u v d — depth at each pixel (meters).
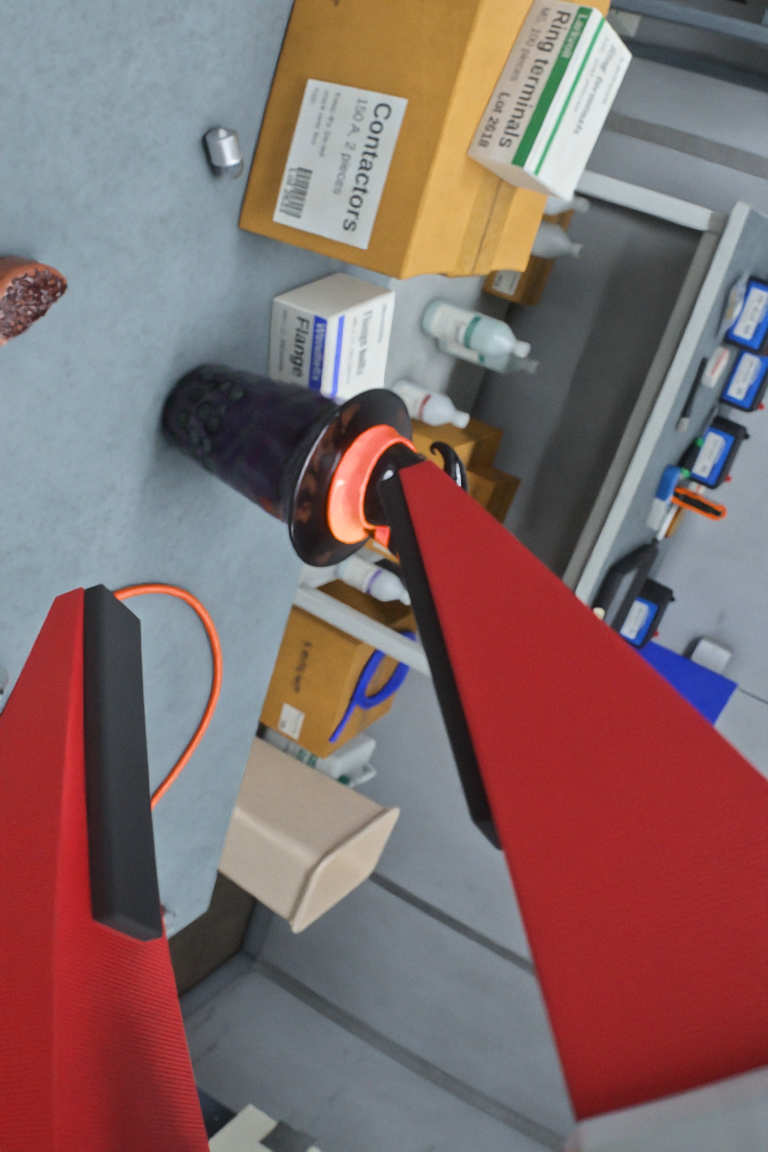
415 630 2.688
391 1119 3.086
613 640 0.058
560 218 2.137
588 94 0.448
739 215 1.467
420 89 0.422
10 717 0.072
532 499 2.535
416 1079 3.290
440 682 0.064
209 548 0.647
